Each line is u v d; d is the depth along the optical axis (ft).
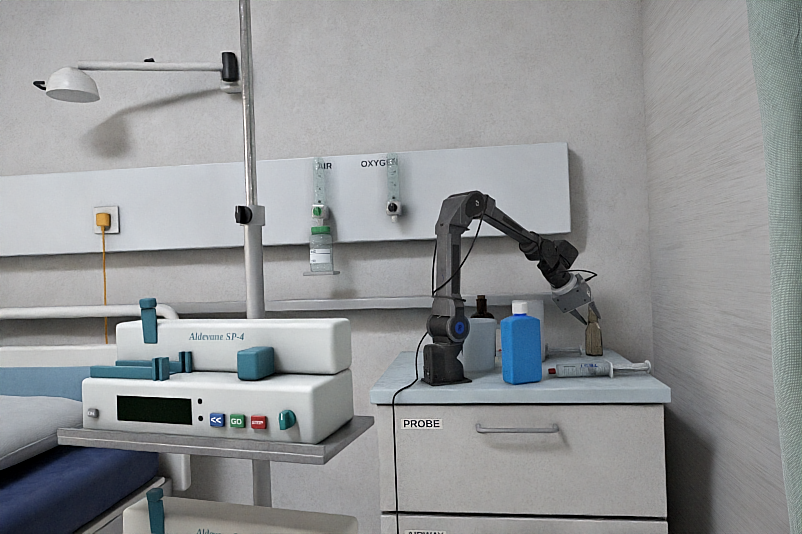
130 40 6.161
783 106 1.741
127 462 4.817
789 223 1.742
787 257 1.751
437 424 4.041
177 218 5.860
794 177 1.728
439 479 4.044
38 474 4.304
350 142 5.854
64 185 6.022
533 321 4.099
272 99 5.959
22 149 6.337
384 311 5.819
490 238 5.675
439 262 4.270
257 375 2.412
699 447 4.404
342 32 5.857
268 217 5.734
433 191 5.516
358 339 5.856
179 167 5.854
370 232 5.599
